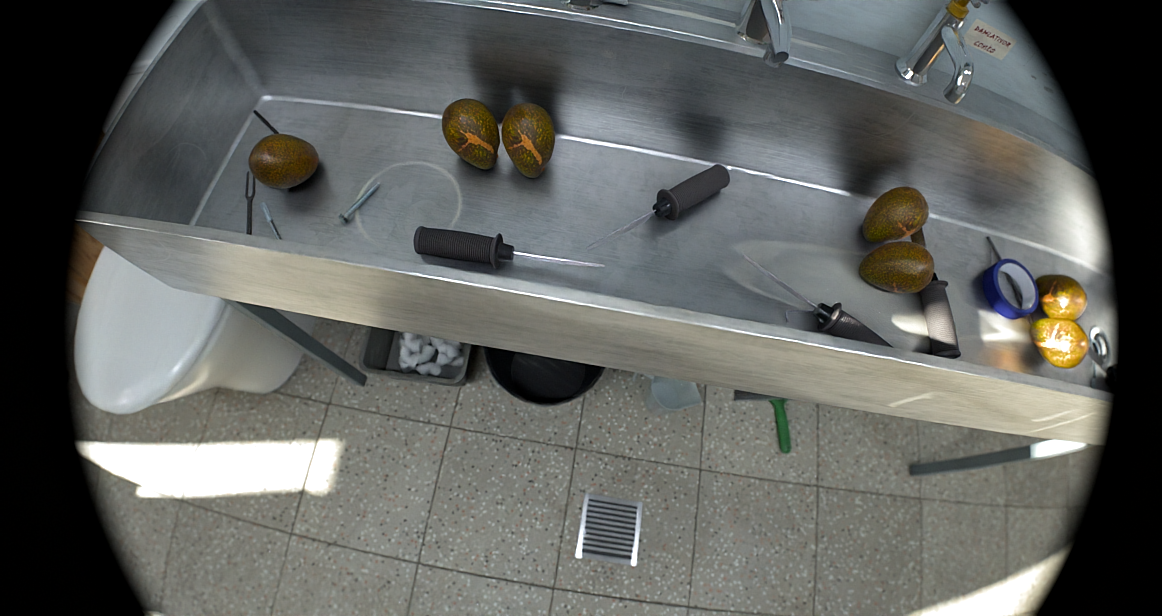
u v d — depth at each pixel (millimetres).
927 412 544
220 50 567
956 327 632
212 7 518
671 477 1178
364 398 1184
